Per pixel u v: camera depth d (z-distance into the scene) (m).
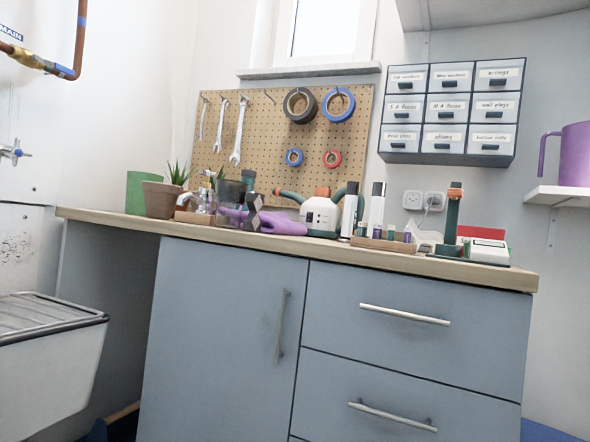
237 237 0.833
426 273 0.670
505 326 0.627
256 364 0.809
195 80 1.568
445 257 0.724
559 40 1.059
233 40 1.502
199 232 0.875
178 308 0.902
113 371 1.318
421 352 0.678
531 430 0.933
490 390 0.630
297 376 0.770
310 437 0.751
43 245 1.091
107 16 1.202
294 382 0.773
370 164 1.250
